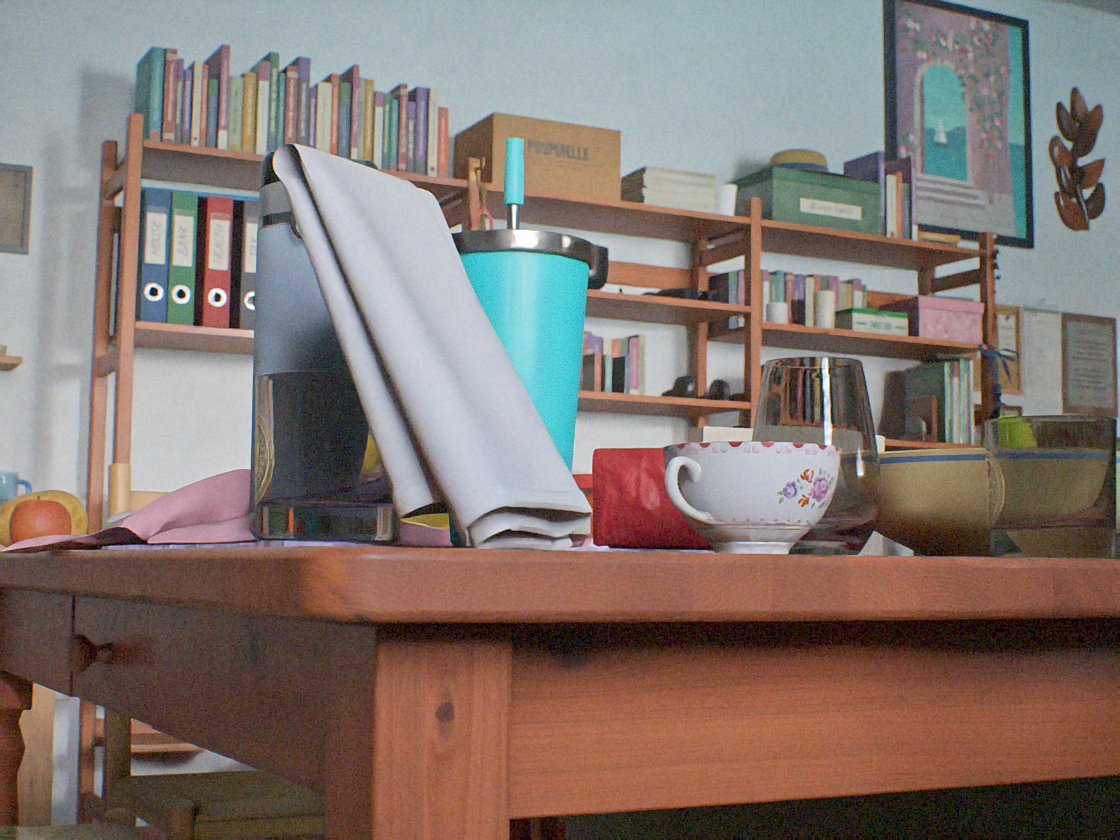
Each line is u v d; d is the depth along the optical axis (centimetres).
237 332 392.7
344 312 84.7
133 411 412.4
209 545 100.4
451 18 463.4
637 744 81.8
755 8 513.7
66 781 397.2
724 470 86.3
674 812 205.6
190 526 113.7
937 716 90.9
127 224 381.9
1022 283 557.5
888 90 532.9
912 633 90.5
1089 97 580.1
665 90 495.4
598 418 475.5
